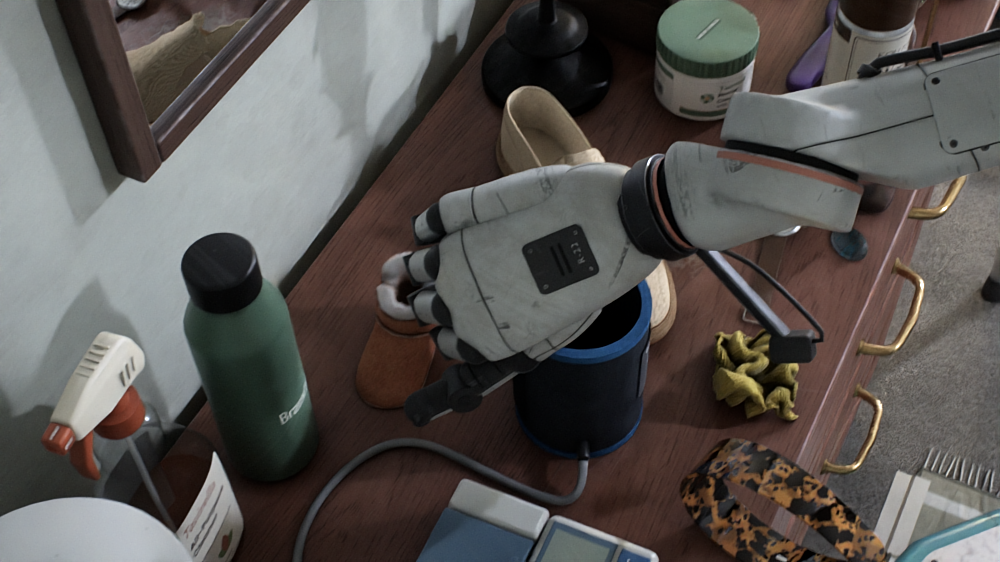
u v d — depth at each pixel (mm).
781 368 1112
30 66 833
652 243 819
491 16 1468
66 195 909
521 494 1077
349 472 1091
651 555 984
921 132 746
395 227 1256
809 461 1414
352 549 1051
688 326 1175
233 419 1018
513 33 1320
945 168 750
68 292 949
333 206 1281
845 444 2086
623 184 830
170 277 1063
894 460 2065
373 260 1232
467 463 1089
